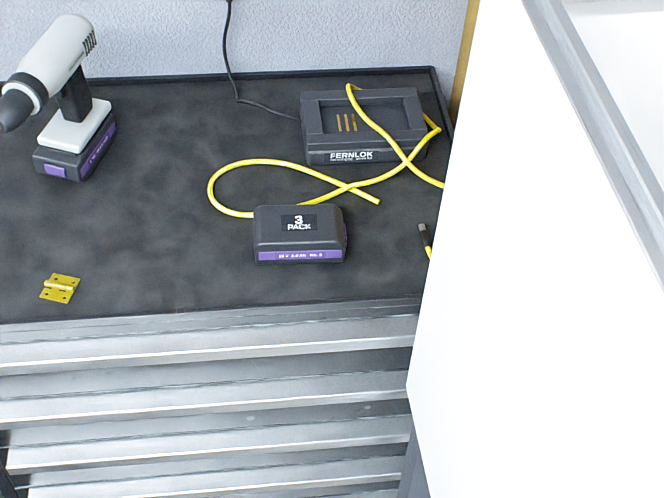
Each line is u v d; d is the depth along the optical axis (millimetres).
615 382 498
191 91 1446
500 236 686
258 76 1472
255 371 1260
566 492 588
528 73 597
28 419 1225
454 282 840
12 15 1341
